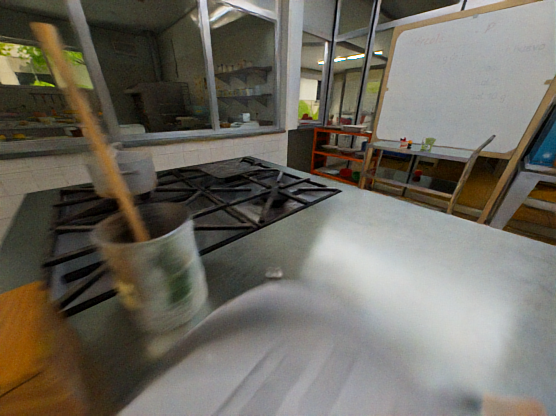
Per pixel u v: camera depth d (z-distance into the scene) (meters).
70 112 3.344
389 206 0.636
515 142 1.698
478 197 2.997
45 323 0.200
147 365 0.239
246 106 3.426
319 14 2.787
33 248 0.428
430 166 4.578
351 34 2.876
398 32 2.046
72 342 0.247
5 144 1.378
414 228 0.521
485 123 1.792
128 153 0.653
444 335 0.276
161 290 0.243
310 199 0.808
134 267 0.219
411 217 0.574
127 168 0.611
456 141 1.967
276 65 2.589
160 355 0.249
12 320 0.187
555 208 2.202
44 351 0.171
